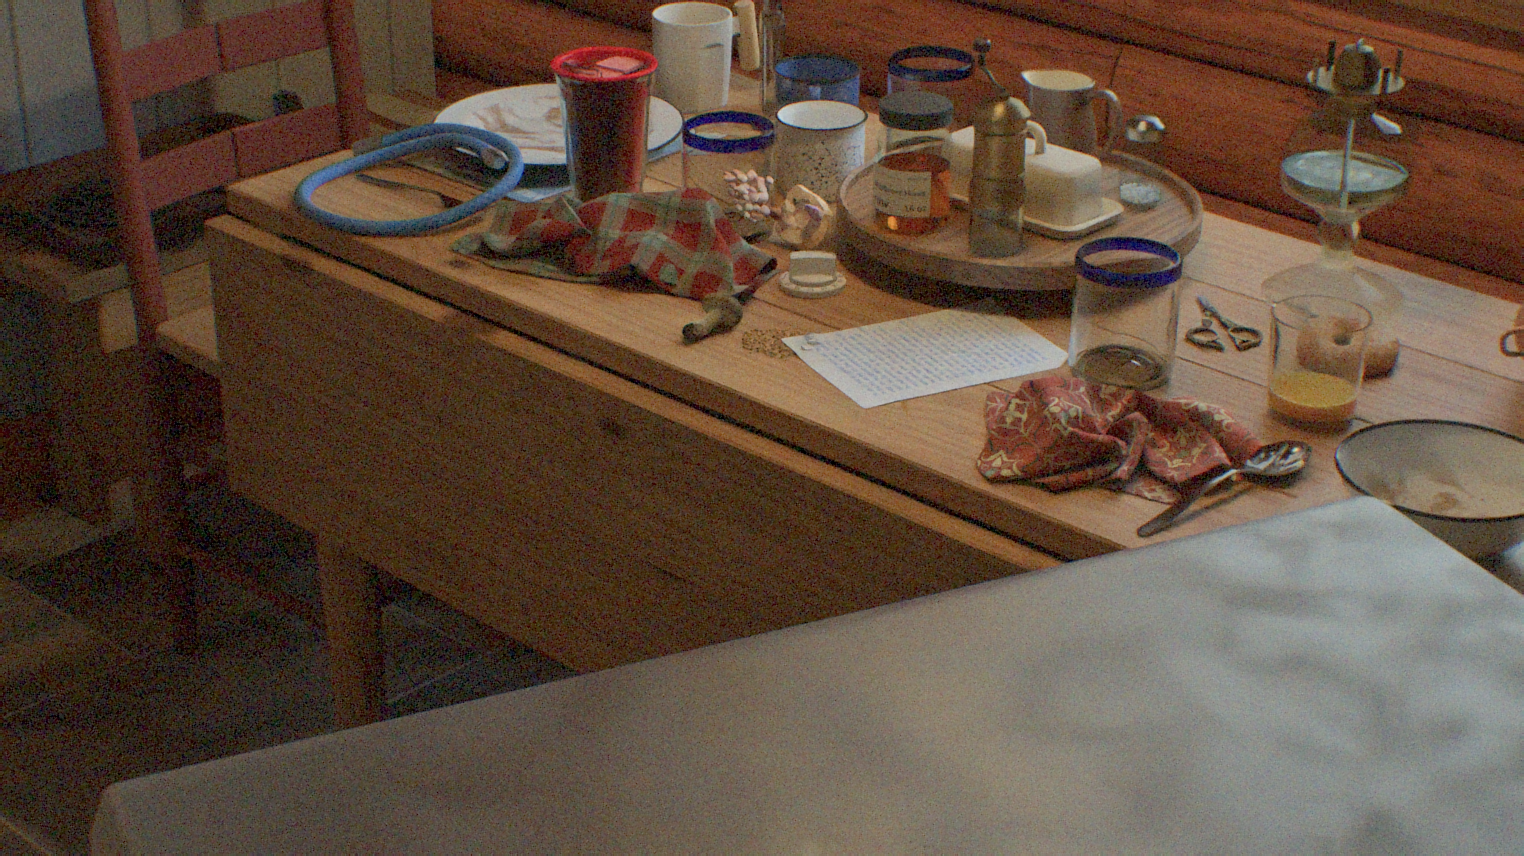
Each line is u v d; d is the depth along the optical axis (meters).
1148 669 1.266
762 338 2.189
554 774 1.179
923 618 1.311
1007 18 3.064
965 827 1.142
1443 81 2.662
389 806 1.154
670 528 2.160
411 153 2.562
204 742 2.984
